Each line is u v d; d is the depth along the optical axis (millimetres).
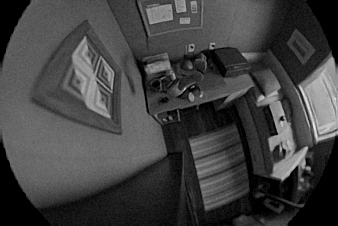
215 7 614
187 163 1424
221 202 989
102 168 244
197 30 876
